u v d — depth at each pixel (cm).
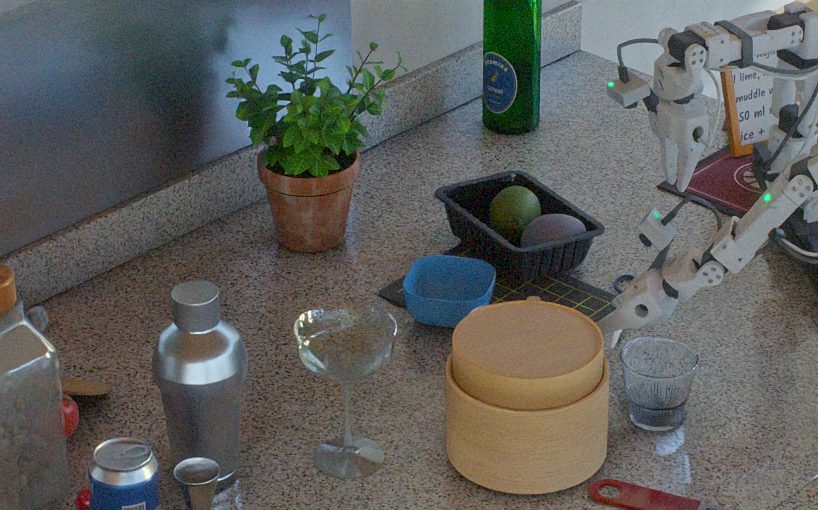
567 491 218.2
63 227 251.3
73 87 245.6
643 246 261.9
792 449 224.4
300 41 270.5
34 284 249.2
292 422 229.2
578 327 220.5
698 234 264.5
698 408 231.2
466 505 216.2
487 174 278.5
